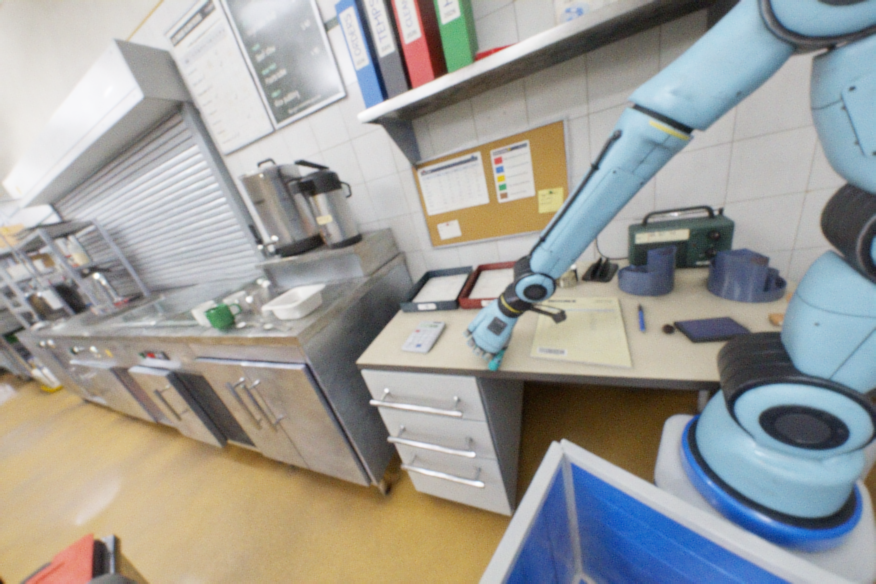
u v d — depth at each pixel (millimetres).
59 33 1608
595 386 1374
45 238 1917
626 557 523
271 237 1265
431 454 912
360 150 1263
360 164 1294
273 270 1381
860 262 248
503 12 884
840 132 236
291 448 1138
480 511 1016
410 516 1060
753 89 258
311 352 834
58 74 1771
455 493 972
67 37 1598
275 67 1211
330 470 1097
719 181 884
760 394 331
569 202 390
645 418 1174
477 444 802
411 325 969
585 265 1051
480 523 982
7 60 1913
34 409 2872
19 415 2825
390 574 913
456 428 803
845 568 321
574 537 621
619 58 839
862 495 378
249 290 1029
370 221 1416
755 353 364
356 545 1016
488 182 1115
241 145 1462
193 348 1083
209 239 1902
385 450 1117
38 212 2813
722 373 396
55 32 1616
